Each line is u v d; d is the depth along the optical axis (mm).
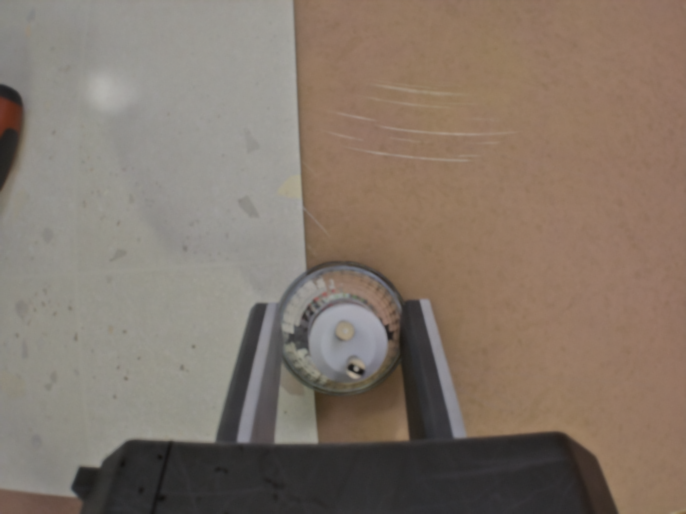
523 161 168
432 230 167
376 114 170
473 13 172
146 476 77
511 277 166
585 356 164
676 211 167
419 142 169
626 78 171
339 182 168
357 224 167
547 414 163
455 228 167
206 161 167
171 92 169
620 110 170
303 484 76
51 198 167
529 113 170
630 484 160
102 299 164
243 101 169
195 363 163
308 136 169
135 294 164
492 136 169
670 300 165
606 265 166
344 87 171
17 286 165
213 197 166
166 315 164
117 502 72
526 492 73
